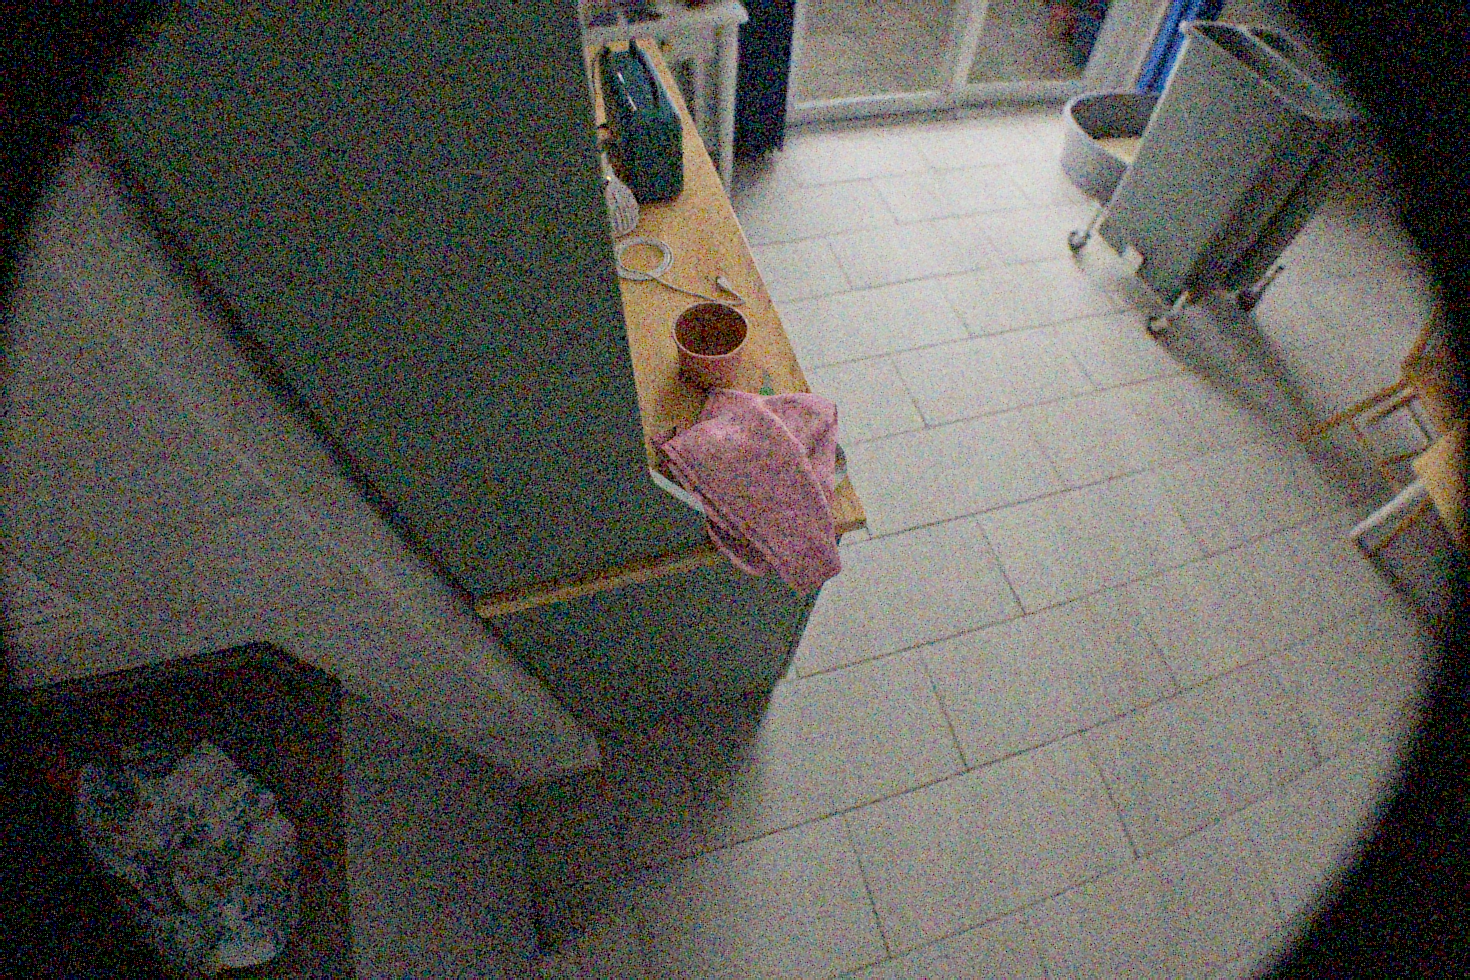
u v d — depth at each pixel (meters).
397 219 0.309
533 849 1.315
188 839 0.514
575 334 0.407
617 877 1.291
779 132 2.515
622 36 1.750
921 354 2.054
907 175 2.568
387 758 0.729
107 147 0.248
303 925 0.496
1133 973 1.177
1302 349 2.123
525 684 0.932
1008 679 1.516
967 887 1.282
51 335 0.239
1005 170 2.613
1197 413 1.952
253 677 0.547
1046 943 1.219
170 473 0.333
